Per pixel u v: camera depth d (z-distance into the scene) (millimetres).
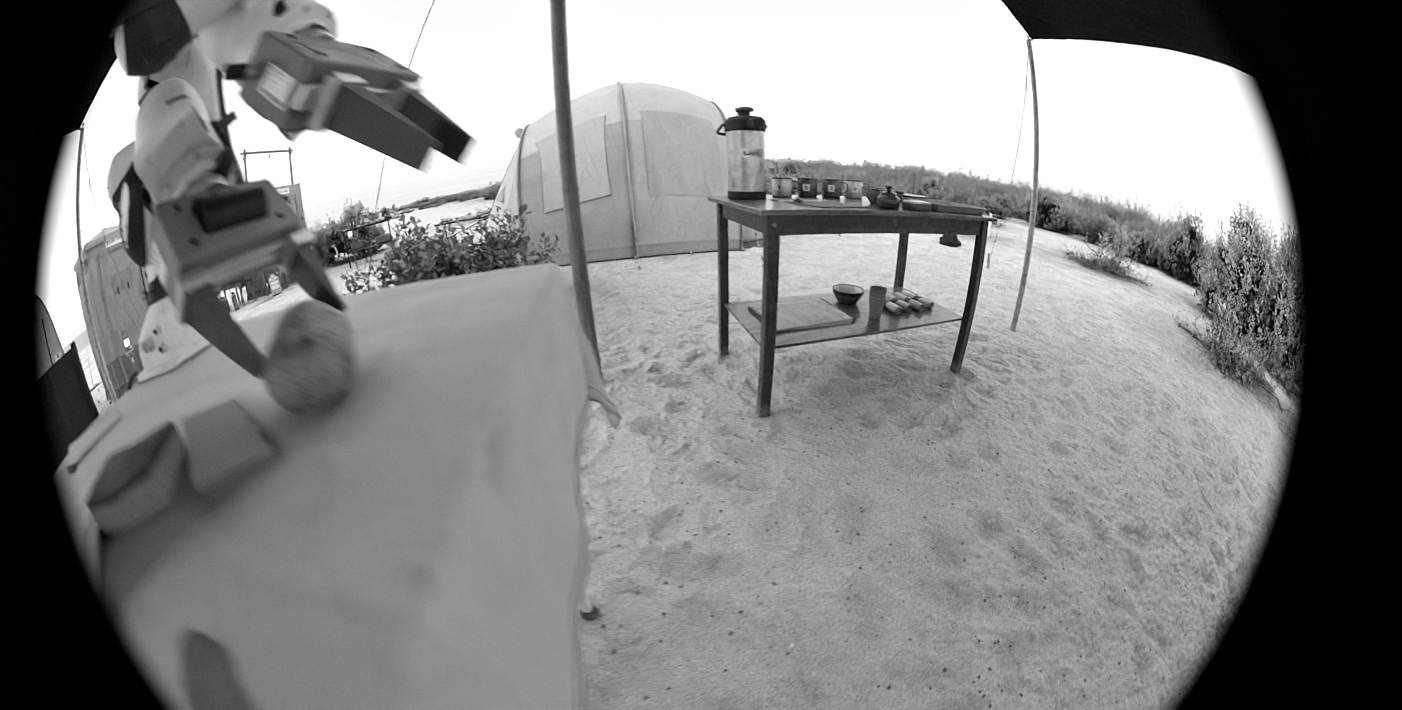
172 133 72
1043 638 373
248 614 51
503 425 212
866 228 1137
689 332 2068
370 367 240
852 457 1095
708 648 601
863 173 13013
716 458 1160
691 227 3813
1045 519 668
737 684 519
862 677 480
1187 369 925
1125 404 945
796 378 1567
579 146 3505
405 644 71
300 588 74
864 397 1390
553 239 3634
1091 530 550
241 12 83
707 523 924
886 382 1470
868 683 463
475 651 101
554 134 3519
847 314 1471
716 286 2808
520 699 117
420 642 75
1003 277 2877
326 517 109
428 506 125
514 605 157
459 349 268
